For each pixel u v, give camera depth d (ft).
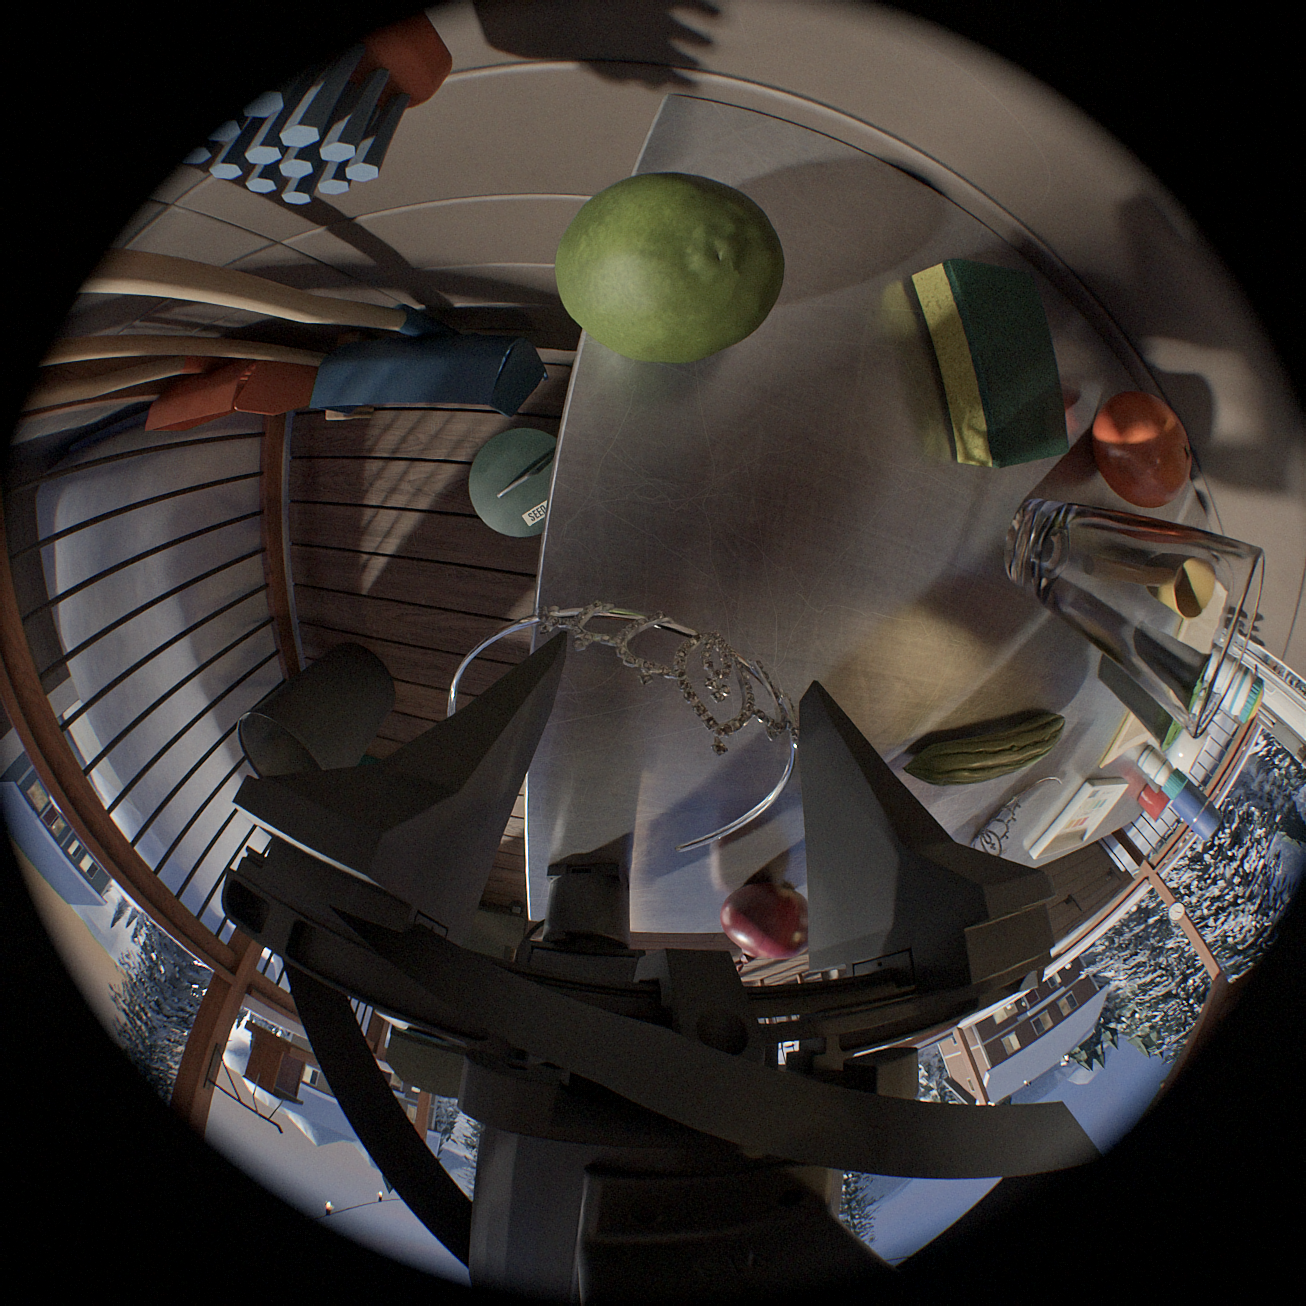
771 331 0.444
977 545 0.594
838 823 0.287
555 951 0.676
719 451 0.520
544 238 0.807
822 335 0.445
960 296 0.320
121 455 0.739
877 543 0.587
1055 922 4.031
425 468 3.039
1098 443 0.441
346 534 3.193
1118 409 0.357
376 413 2.743
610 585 0.594
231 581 2.575
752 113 0.242
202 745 2.663
